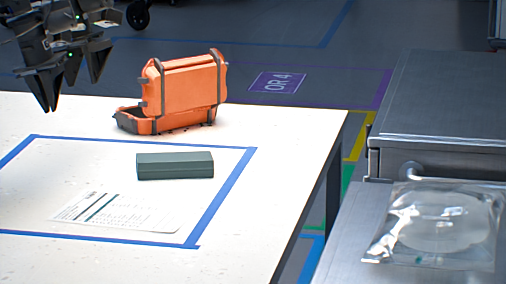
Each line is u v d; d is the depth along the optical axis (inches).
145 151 134.90
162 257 108.75
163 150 135.26
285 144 137.47
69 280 104.20
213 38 323.20
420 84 127.21
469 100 122.08
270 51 311.28
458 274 84.15
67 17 117.46
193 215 117.87
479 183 108.70
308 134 140.80
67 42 121.69
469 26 337.95
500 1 287.93
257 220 116.84
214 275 105.36
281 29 332.99
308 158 133.22
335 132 141.55
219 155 133.88
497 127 114.18
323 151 135.38
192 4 360.54
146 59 303.15
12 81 284.22
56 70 119.24
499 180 111.04
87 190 123.74
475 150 110.51
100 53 127.40
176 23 338.41
